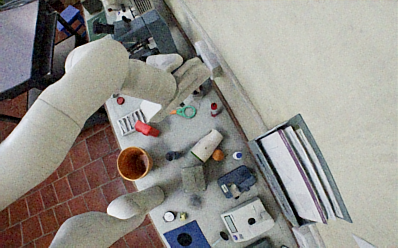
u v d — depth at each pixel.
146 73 0.294
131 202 0.485
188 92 0.445
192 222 0.723
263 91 0.390
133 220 0.417
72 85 0.178
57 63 1.162
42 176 0.156
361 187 0.191
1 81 0.709
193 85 0.430
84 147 1.680
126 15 0.875
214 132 0.747
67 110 0.175
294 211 0.359
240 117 0.704
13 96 0.796
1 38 0.787
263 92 0.393
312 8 0.155
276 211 0.708
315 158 0.286
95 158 1.644
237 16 0.323
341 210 0.252
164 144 0.819
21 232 1.498
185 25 0.811
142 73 0.287
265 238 0.682
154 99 0.349
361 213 0.206
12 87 0.685
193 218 0.730
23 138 0.139
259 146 0.408
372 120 0.144
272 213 0.708
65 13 1.612
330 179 0.262
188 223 0.723
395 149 0.129
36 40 0.760
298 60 0.227
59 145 0.167
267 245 0.635
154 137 0.830
